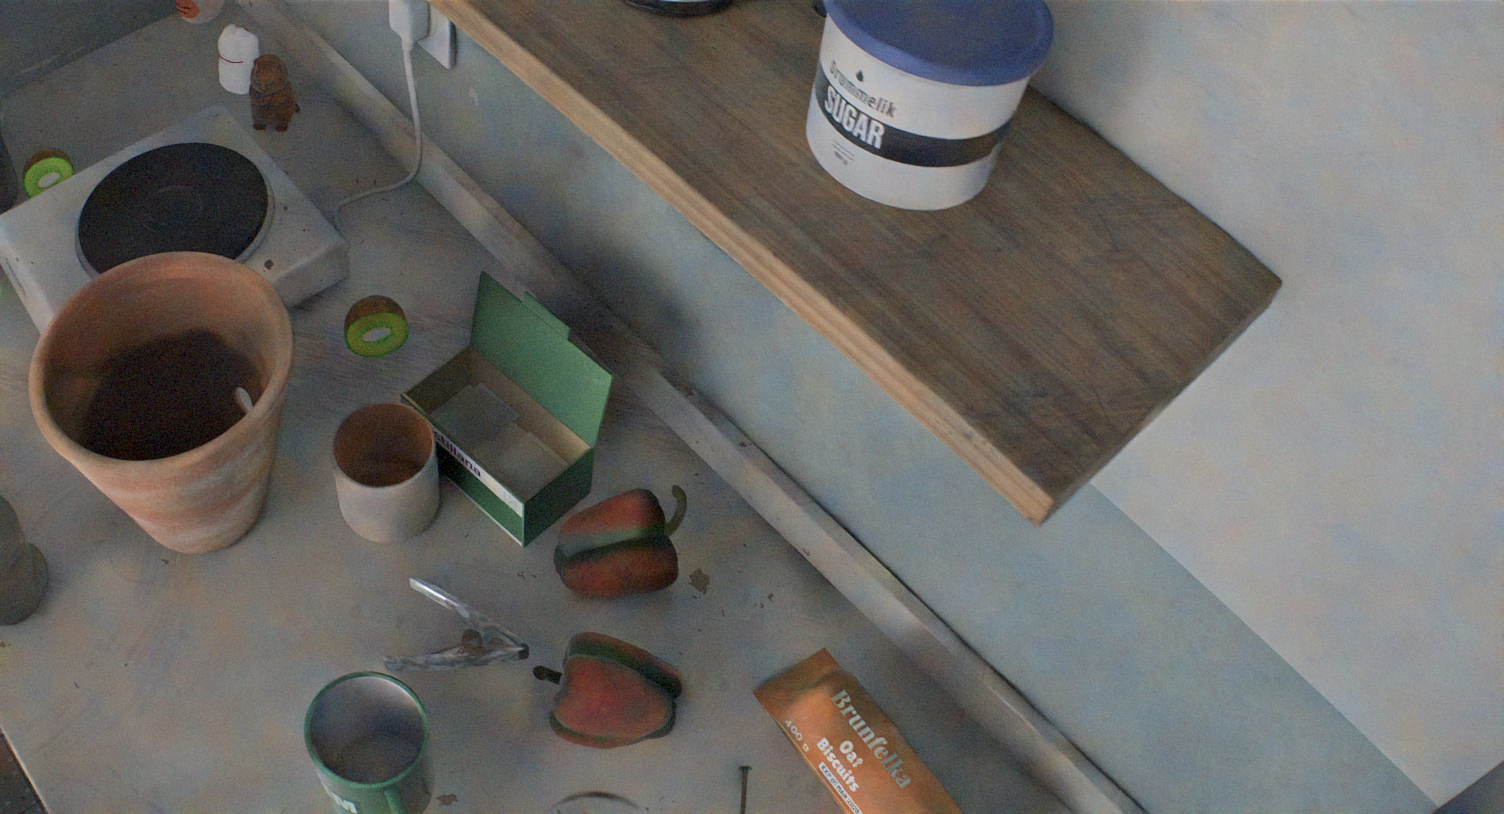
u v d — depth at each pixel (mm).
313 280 1083
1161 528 732
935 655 950
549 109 1004
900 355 514
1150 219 590
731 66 612
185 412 971
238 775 846
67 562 920
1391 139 501
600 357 1110
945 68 496
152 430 958
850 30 507
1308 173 544
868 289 533
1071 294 550
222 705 875
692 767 904
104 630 892
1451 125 473
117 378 912
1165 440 697
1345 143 520
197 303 917
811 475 987
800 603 998
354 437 971
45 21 1228
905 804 838
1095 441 502
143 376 932
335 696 813
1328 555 641
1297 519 648
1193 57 560
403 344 1095
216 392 964
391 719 859
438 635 938
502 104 1055
